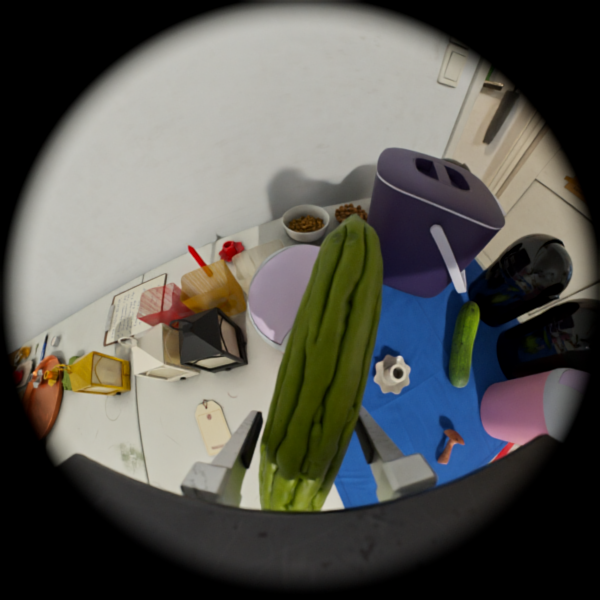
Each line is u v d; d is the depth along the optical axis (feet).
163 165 0.848
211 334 0.696
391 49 0.561
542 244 0.483
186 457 0.691
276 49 0.515
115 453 0.650
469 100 0.821
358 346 0.193
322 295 0.209
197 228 1.381
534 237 0.529
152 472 0.624
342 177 1.438
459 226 0.519
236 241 1.413
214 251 1.384
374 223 0.781
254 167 1.138
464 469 0.542
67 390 0.831
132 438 0.714
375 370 0.887
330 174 1.382
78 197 0.671
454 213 0.491
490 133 1.943
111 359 0.824
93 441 0.666
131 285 1.315
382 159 0.675
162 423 0.780
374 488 0.585
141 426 0.759
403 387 0.824
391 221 0.684
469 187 0.549
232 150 0.971
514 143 1.656
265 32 0.433
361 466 0.653
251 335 1.033
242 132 0.889
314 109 0.876
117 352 1.005
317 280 0.221
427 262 0.742
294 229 1.287
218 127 0.806
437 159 0.703
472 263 1.165
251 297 0.554
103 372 0.724
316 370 0.185
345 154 1.242
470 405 0.706
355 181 1.509
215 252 1.377
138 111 0.529
